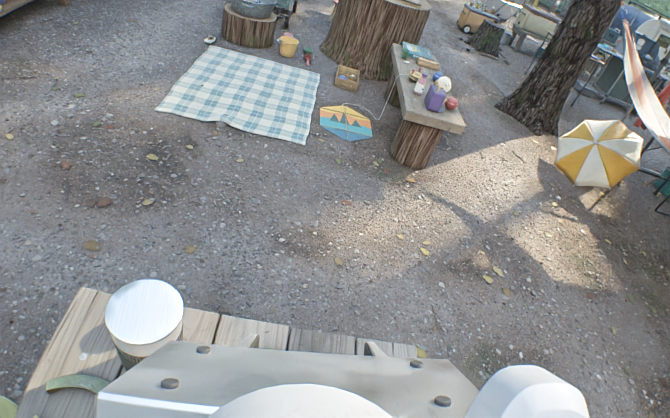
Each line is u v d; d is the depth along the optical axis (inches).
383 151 110.36
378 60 145.30
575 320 80.87
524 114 161.33
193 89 104.56
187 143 86.83
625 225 121.56
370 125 119.41
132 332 17.57
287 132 102.24
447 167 114.54
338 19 146.26
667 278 105.00
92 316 23.65
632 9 362.74
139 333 17.65
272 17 139.34
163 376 5.00
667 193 152.11
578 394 3.57
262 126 100.84
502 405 3.60
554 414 3.38
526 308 79.42
